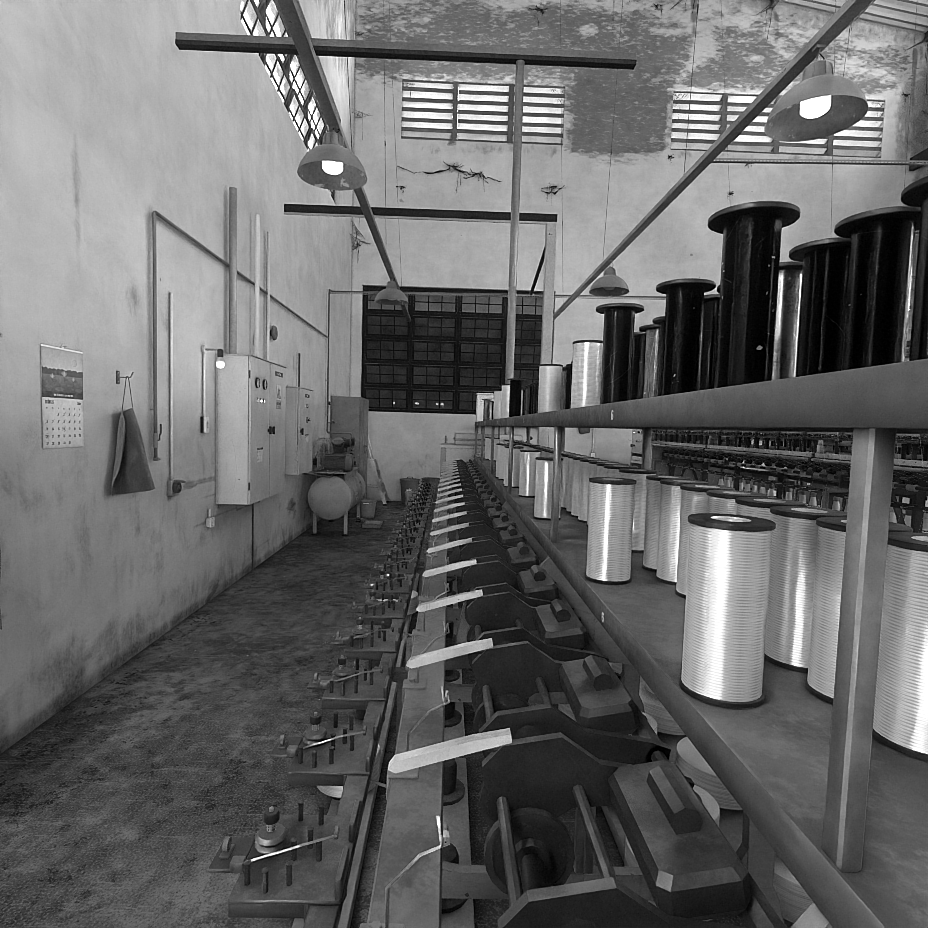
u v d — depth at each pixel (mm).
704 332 952
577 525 1672
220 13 4545
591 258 10770
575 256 10761
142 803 2193
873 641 359
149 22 3511
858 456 361
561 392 2171
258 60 5434
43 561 2716
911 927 329
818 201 10785
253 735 2689
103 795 2233
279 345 6350
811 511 711
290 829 822
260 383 4893
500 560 1443
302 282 7245
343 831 821
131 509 3462
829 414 378
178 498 4063
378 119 10523
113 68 3158
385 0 10387
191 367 4210
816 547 668
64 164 2785
